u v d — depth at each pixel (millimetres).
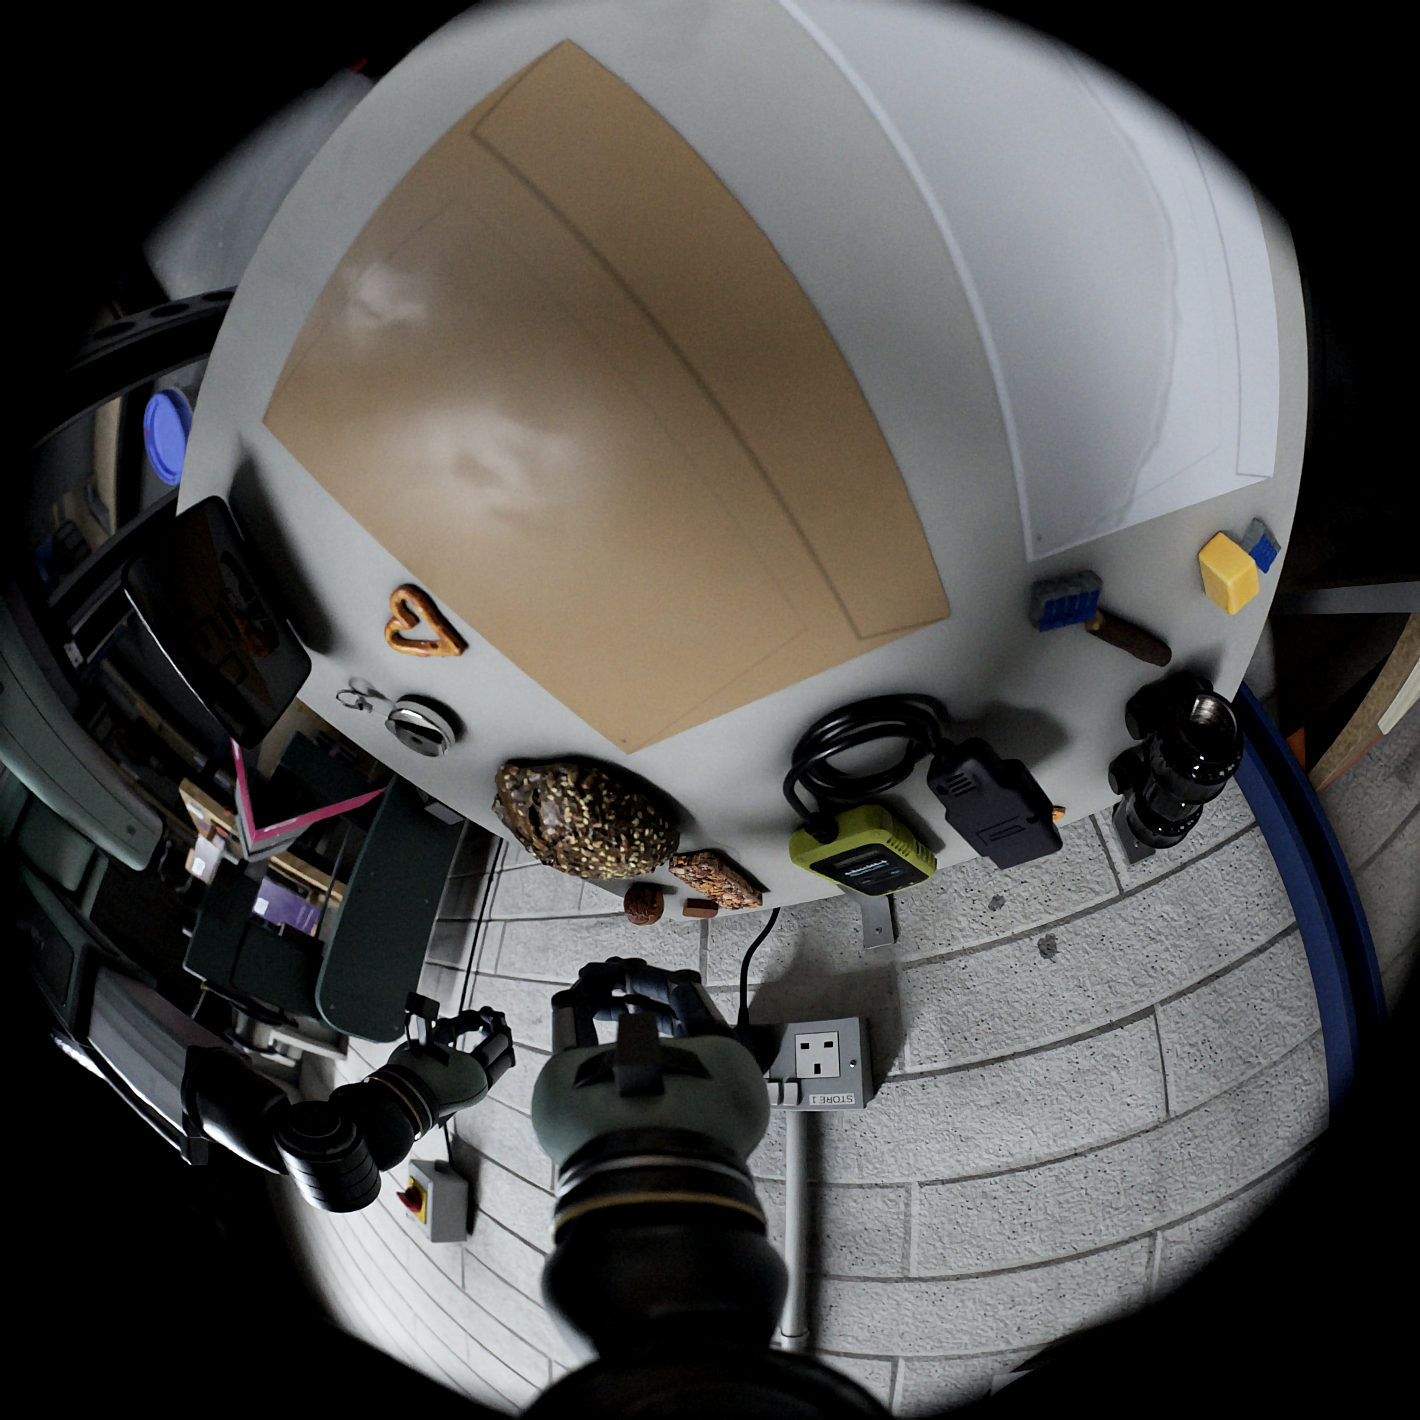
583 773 214
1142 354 64
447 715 196
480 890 782
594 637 161
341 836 1944
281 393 74
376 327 70
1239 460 73
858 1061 271
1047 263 55
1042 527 118
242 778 331
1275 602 132
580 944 562
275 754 1582
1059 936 274
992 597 142
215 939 313
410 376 84
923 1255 135
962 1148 199
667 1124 88
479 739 212
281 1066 687
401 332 73
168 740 1682
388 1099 149
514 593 146
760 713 192
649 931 519
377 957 542
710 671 173
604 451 110
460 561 134
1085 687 174
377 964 536
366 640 160
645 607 151
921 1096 250
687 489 119
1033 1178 145
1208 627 136
